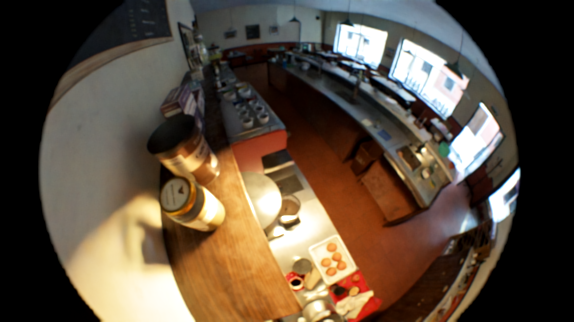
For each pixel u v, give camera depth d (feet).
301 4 8.883
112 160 0.496
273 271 0.692
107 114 0.439
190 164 0.759
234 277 0.663
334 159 7.660
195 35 2.787
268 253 0.753
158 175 1.038
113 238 0.334
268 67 10.754
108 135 0.466
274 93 11.675
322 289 2.219
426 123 9.777
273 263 0.719
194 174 0.834
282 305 0.565
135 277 0.326
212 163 0.945
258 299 0.587
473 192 5.169
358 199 6.365
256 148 2.650
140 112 0.875
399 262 4.382
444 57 3.465
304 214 3.214
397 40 7.008
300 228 3.039
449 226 4.670
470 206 4.749
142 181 0.781
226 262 0.713
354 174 7.126
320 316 1.359
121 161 0.585
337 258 2.514
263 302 0.576
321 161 7.593
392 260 4.522
